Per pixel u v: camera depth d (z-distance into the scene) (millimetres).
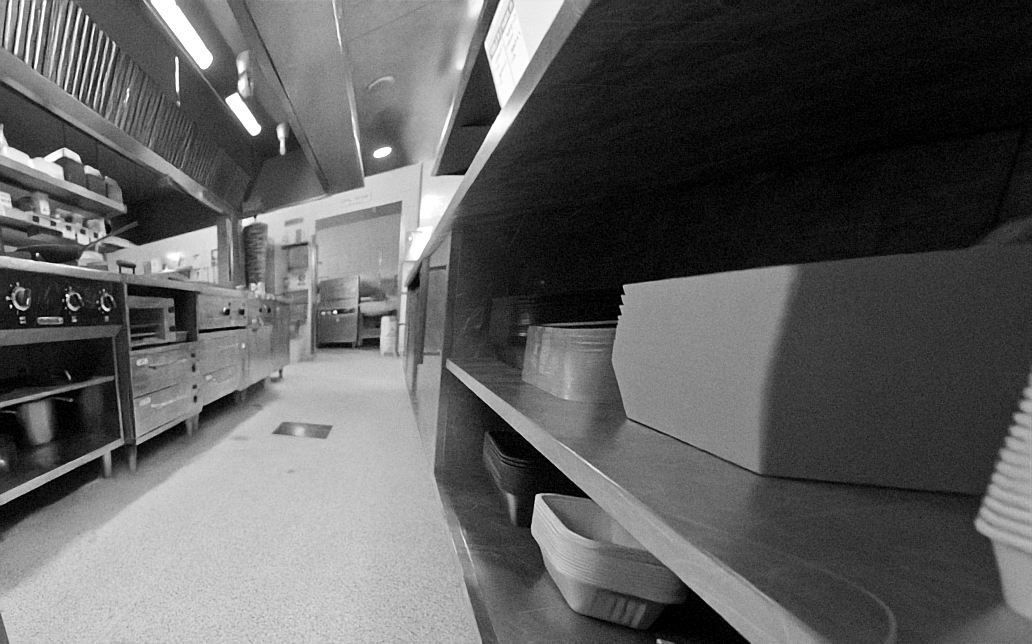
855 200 603
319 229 7683
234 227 3579
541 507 588
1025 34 318
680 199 702
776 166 624
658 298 327
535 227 819
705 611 517
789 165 624
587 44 288
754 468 249
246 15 1478
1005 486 134
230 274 3704
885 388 209
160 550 1047
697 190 689
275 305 3432
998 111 471
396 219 6952
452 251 909
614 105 384
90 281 1305
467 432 957
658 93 367
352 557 953
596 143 475
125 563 1000
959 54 340
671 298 312
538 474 693
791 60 329
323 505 1229
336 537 1045
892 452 215
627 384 370
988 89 411
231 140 3390
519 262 844
